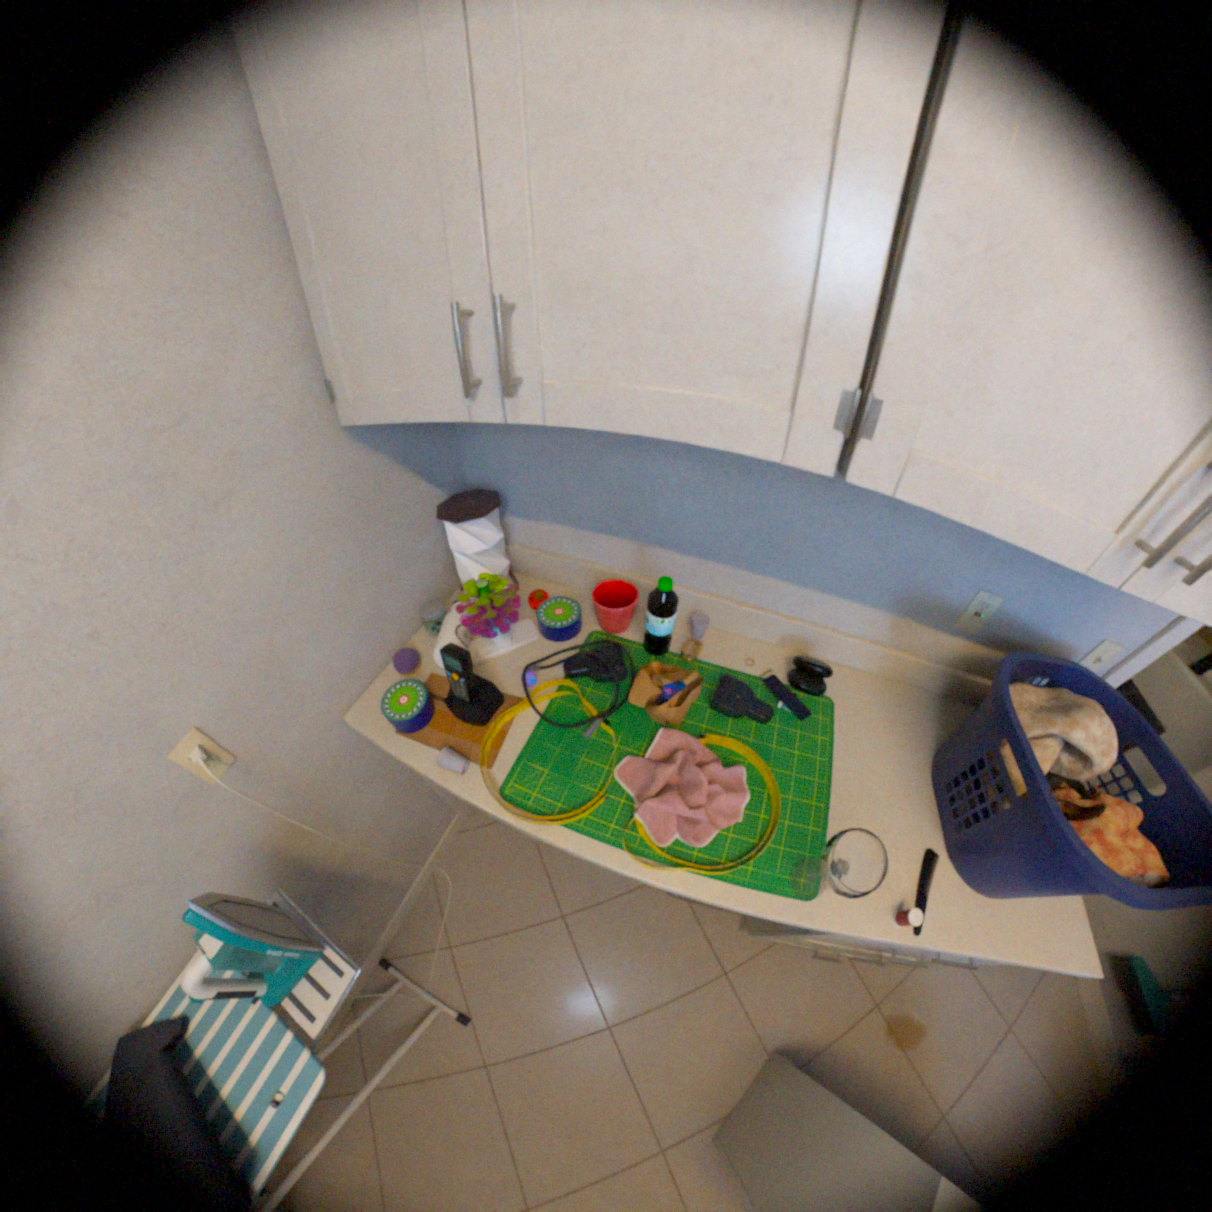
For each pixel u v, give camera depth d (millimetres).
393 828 984
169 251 204
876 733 681
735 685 757
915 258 160
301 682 622
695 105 145
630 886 1219
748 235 207
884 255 170
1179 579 162
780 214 185
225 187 214
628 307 291
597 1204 444
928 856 473
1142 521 164
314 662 646
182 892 372
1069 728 341
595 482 803
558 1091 682
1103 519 189
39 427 165
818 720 717
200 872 409
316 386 477
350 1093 601
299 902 638
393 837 989
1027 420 189
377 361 428
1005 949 327
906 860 483
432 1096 638
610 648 836
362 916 871
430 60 145
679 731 678
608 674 789
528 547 1018
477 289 314
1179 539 137
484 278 302
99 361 193
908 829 524
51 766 214
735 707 721
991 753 457
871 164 131
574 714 755
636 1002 903
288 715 601
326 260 326
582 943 1065
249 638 497
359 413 502
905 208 150
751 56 111
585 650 873
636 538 861
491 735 699
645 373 333
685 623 931
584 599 999
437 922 1090
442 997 887
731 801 600
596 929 1103
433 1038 777
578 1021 858
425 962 973
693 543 807
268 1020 314
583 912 1150
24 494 168
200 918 260
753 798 613
